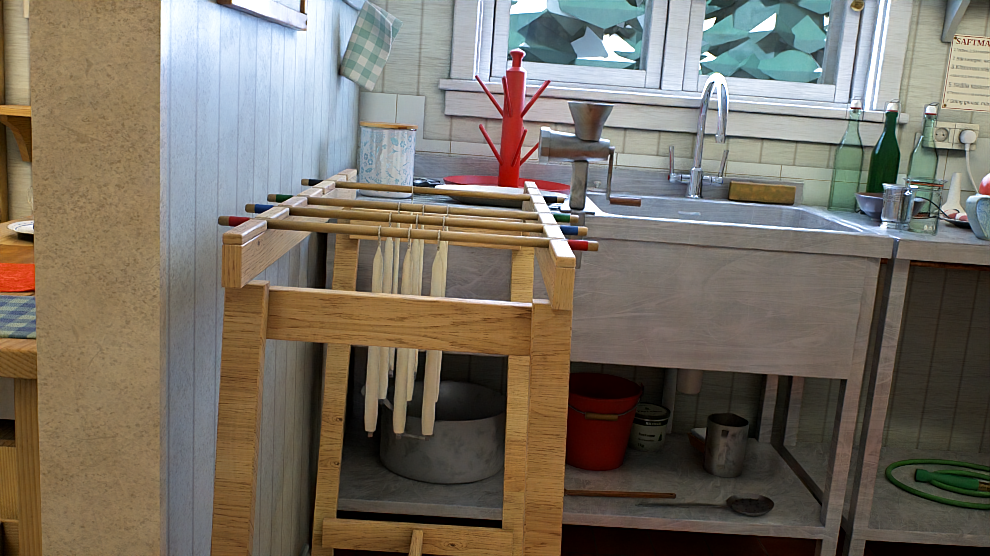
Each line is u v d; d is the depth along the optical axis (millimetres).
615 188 2569
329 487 1956
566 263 1012
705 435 2602
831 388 2705
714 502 2236
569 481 2298
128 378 994
